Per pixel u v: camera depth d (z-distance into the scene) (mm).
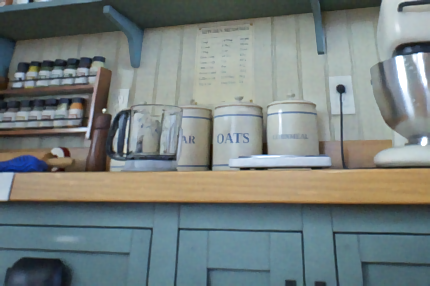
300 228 511
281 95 1188
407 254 473
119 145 792
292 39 1254
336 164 1057
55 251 577
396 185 475
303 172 506
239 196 511
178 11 1255
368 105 1118
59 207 597
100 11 1250
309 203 520
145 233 552
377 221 494
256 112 1051
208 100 1232
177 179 539
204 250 526
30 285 536
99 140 1099
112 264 552
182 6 1218
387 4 777
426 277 465
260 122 1056
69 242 572
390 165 660
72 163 1015
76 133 1267
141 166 719
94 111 1239
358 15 1236
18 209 611
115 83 1337
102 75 1299
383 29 816
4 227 604
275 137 988
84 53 1418
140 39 1364
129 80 1329
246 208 536
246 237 521
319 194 491
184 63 1308
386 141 1052
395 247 479
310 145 973
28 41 1501
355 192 482
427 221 482
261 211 530
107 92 1317
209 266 517
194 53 1315
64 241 574
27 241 586
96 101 1254
